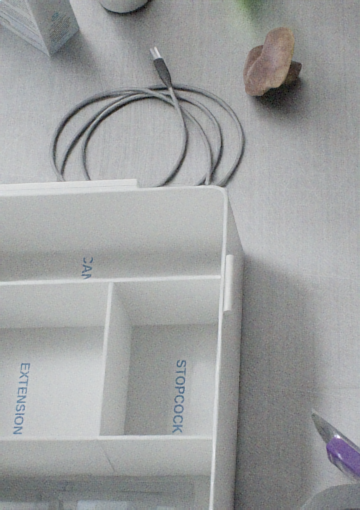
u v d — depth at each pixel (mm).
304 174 1053
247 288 1016
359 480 905
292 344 989
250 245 1032
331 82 1088
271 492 941
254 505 939
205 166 1071
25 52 1153
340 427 954
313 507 806
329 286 1006
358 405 959
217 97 1095
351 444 900
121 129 1100
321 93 1085
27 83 1137
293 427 960
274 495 939
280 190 1050
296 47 1109
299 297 1006
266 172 1059
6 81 1142
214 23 1134
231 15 1135
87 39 1148
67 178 1087
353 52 1098
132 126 1100
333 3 1123
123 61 1131
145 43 1136
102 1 1150
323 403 964
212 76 1110
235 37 1124
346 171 1048
